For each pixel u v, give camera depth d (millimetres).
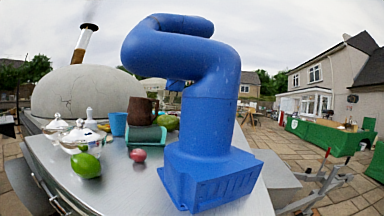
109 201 117
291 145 2923
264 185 185
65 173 142
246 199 150
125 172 206
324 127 2490
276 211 464
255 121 6062
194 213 121
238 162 160
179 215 116
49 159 161
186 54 137
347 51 2648
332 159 1711
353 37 2204
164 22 220
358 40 2113
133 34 124
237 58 159
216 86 153
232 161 163
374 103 1758
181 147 181
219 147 165
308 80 6644
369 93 1980
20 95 3313
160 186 180
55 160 168
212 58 146
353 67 2671
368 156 1274
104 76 748
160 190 169
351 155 1578
